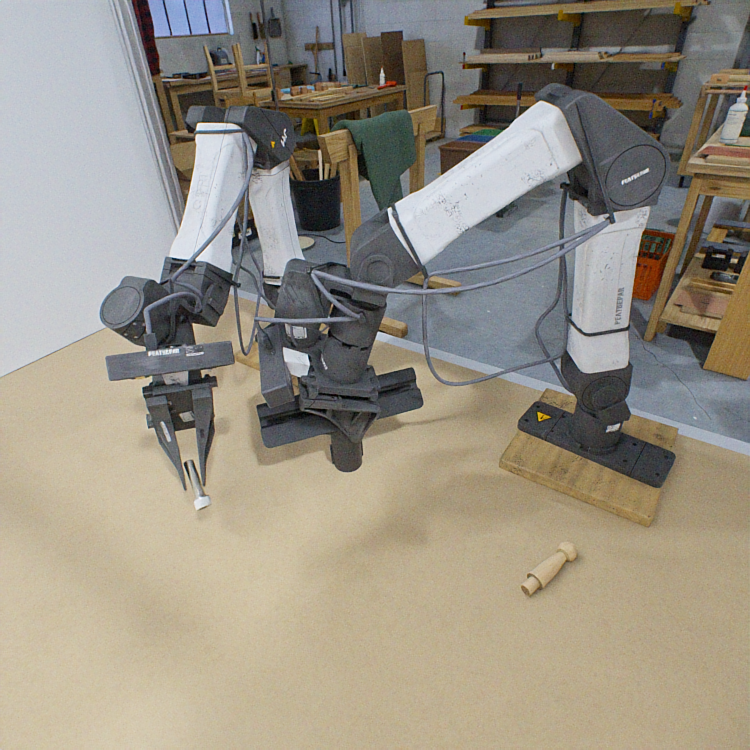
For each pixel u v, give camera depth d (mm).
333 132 2198
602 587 553
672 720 447
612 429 657
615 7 4846
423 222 495
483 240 3729
